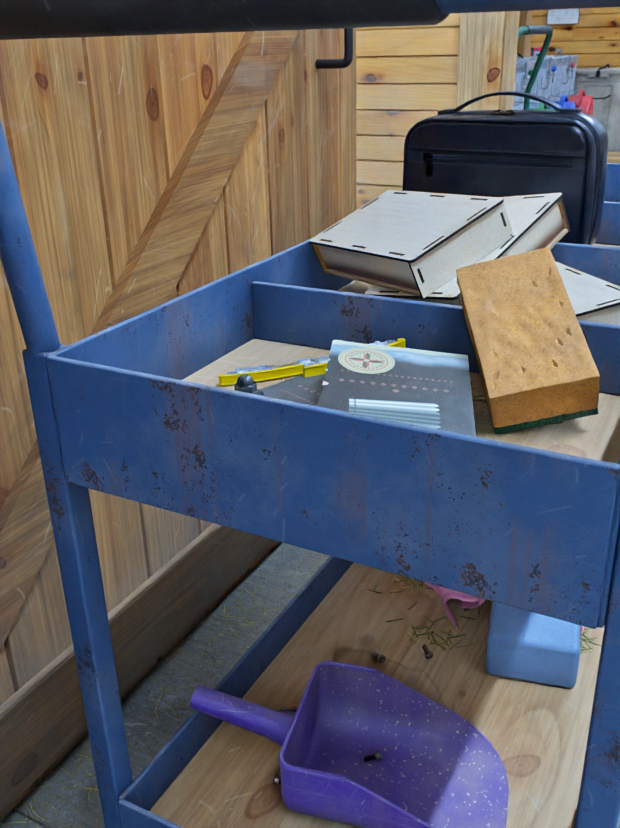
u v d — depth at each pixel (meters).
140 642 1.270
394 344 0.746
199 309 0.762
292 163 1.463
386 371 0.642
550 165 1.005
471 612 1.110
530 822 0.813
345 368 0.642
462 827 0.806
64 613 1.129
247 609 1.504
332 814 0.784
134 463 0.601
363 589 1.163
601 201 1.060
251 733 0.926
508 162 1.027
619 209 1.167
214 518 0.583
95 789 1.149
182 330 0.744
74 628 0.720
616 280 0.934
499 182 1.036
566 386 0.598
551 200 0.847
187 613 1.377
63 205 0.999
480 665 1.017
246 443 0.543
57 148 0.975
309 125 1.492
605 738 0.499
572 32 5.971
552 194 0.859
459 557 0.497
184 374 0.759
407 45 2.783
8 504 0.993
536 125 0.994
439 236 0.777
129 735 1.237
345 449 0.507
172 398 0.560
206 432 0.556
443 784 0.853
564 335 0.622
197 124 1.203
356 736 0.907
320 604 1.134
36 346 0.609
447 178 1.065
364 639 1.066
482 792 0.843
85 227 1.038
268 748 0.906
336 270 0.920
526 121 0.997
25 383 0.994
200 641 1.427
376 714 0.908
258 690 0.987
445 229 0.785
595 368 0.595
